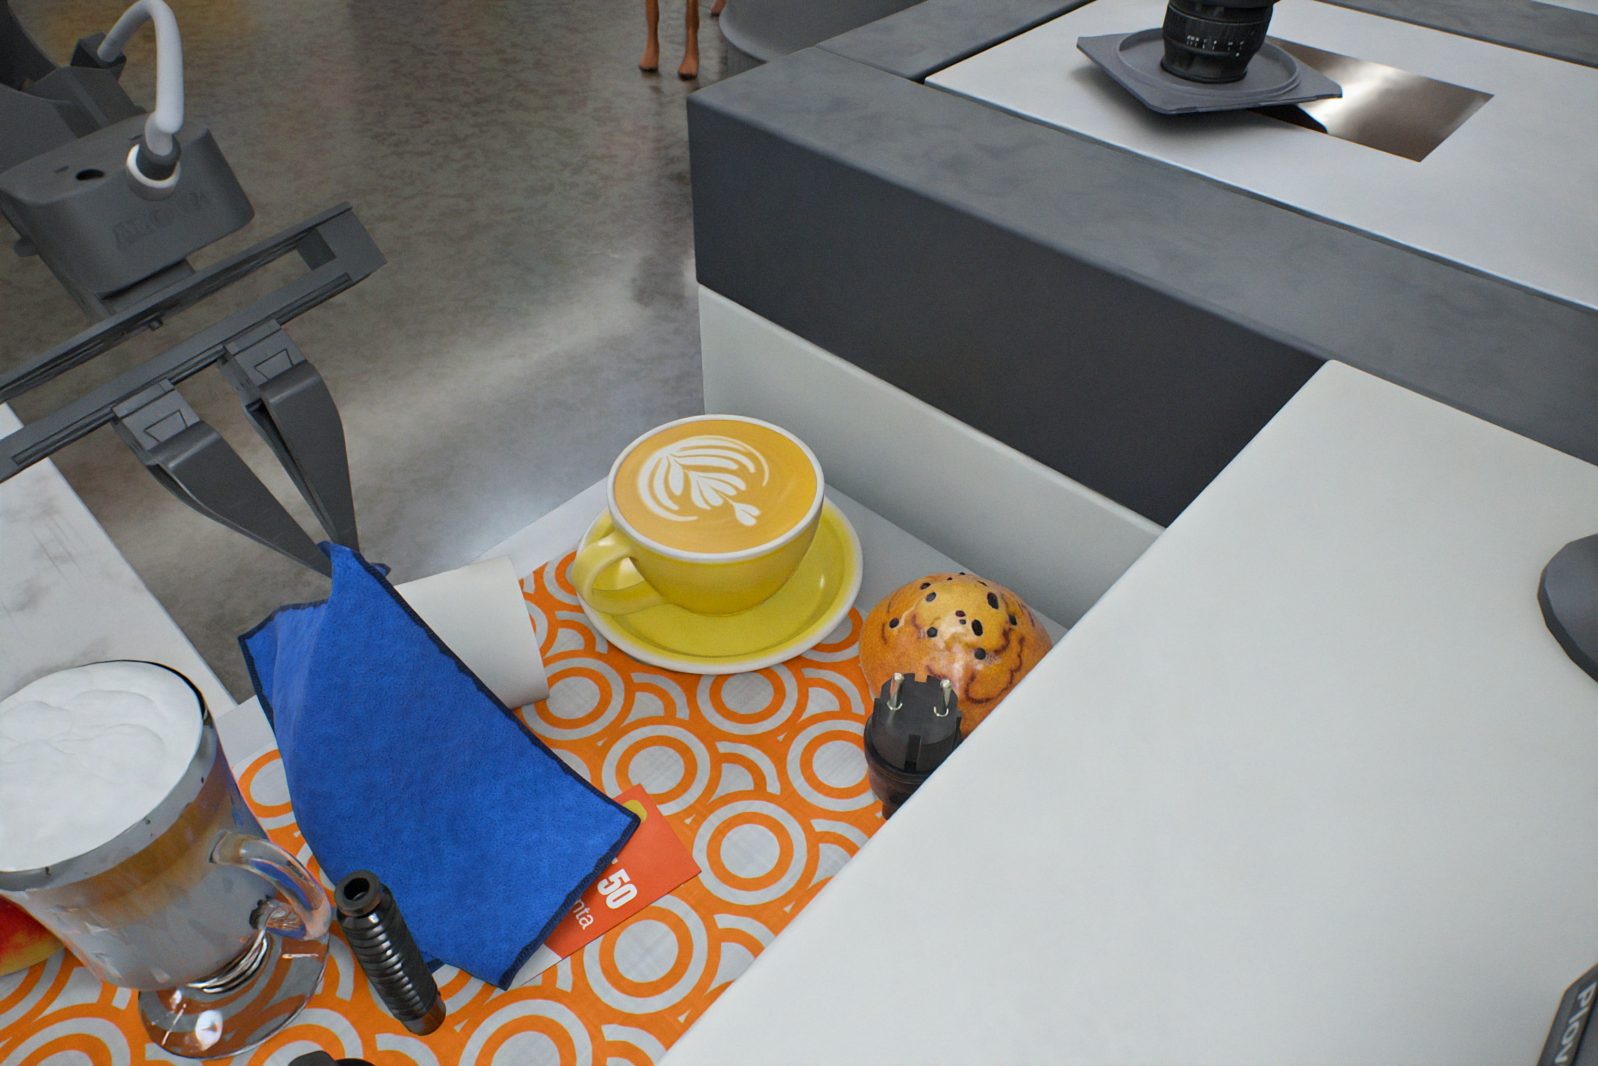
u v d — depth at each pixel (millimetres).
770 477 537
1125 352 475
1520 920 245
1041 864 254
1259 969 236
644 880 457
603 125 2549
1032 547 580
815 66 618
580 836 466
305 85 2697
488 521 1547
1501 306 439
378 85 2704
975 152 538
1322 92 569
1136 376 477
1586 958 239
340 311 1944
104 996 419
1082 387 501
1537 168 534
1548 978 236
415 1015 396
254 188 2288
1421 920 245
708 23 3069
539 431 1700
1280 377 430
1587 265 464
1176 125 565
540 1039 410
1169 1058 222
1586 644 299
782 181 569
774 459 547
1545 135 563
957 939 240
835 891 248
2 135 315
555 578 587
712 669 514
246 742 511
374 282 2018
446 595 480
